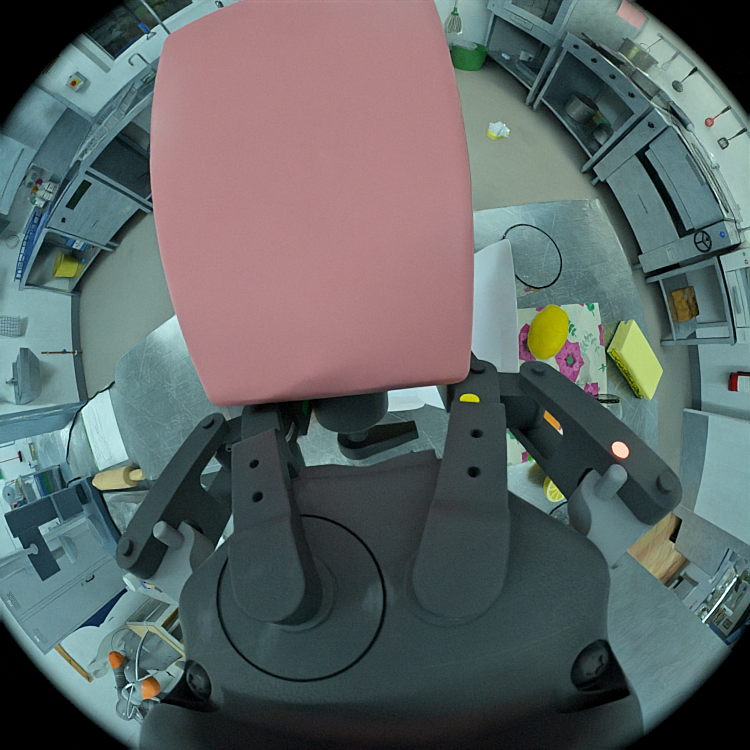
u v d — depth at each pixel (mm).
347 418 95
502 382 72
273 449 51
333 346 57
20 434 727
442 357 60
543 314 313
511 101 1093
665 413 1150
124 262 1367
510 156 1148
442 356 60
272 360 58
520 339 356
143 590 484
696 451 934
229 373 59
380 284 51
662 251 780
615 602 566
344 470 52
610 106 675
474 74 1086
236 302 50
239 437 70
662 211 641
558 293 349
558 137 1092
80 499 385
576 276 344
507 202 1177
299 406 91
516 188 1165
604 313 343
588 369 350
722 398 731
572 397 53
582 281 344
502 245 176
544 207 340
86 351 1453
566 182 1127
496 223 350
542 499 368
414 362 60
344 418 95
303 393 63
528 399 65
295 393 62
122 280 1374
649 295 1121
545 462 61
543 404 58
